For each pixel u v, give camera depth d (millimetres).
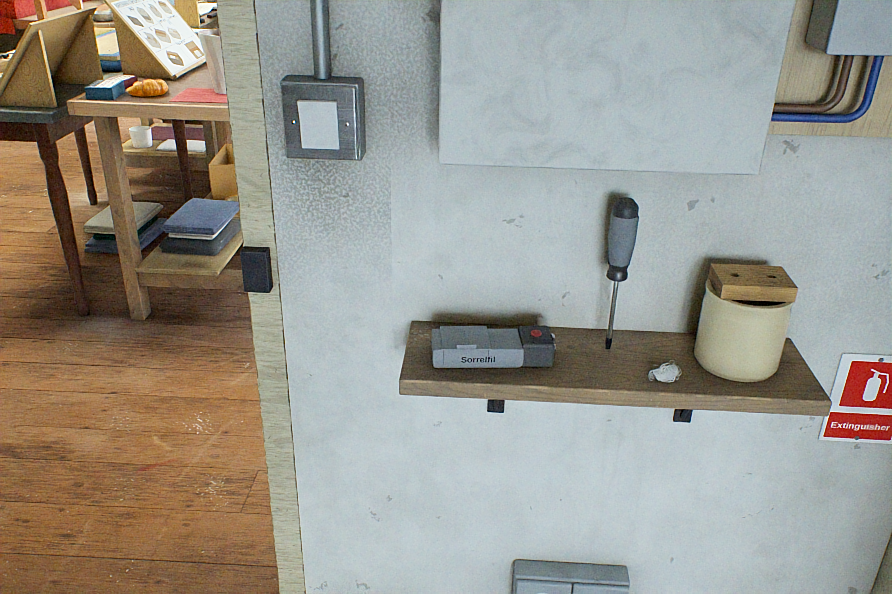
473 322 1065
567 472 1170
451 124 830
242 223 1020
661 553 1230
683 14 769
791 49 874
